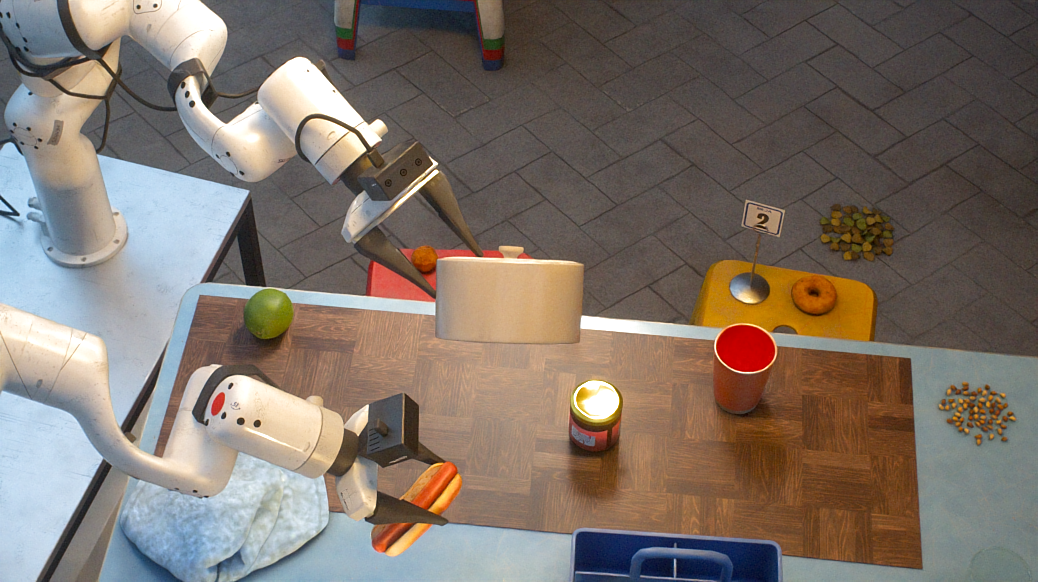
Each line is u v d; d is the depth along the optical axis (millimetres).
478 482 2134
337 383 2226
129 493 2120
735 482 2140
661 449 2169
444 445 2168
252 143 1905
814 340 2283
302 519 2093
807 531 2098
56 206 2451
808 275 2717
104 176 2648
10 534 2251
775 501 2124
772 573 2010
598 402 2120
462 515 2104
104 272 2529
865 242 3356
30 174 2431
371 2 3552
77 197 2442
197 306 2302
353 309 2303
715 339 2149
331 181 1880
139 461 1777
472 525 2097
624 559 2038
